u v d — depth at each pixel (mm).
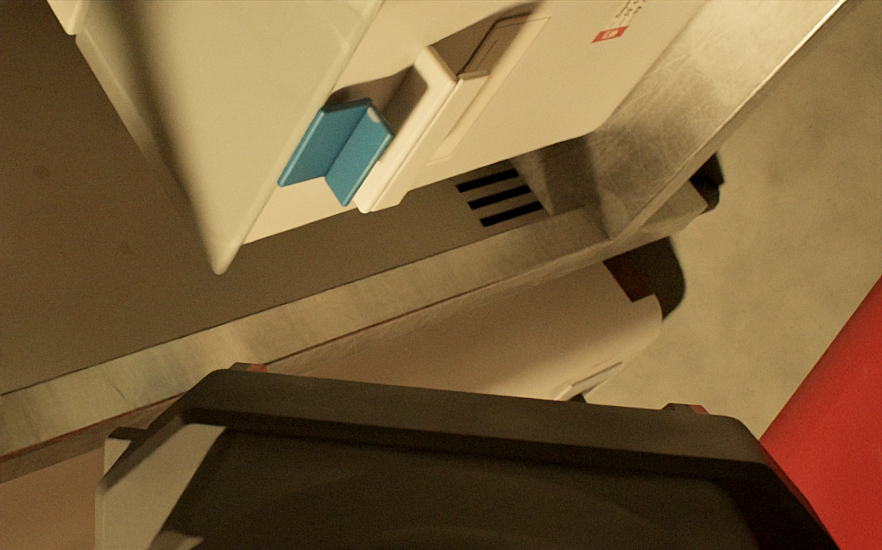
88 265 801
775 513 177
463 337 892
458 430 186
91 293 789
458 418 192
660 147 831
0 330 746
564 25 678
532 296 946
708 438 187
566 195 909
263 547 117
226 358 690
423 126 619
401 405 197
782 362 969
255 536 121
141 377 660
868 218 883
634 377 1098
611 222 880
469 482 123
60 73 894
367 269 895
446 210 967
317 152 613
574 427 190
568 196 907
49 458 634
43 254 792
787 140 923
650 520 161
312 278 869
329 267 882
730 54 771
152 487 192
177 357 677
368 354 848
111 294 794
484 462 180
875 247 883
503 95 713
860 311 291
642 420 194
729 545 154
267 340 708
